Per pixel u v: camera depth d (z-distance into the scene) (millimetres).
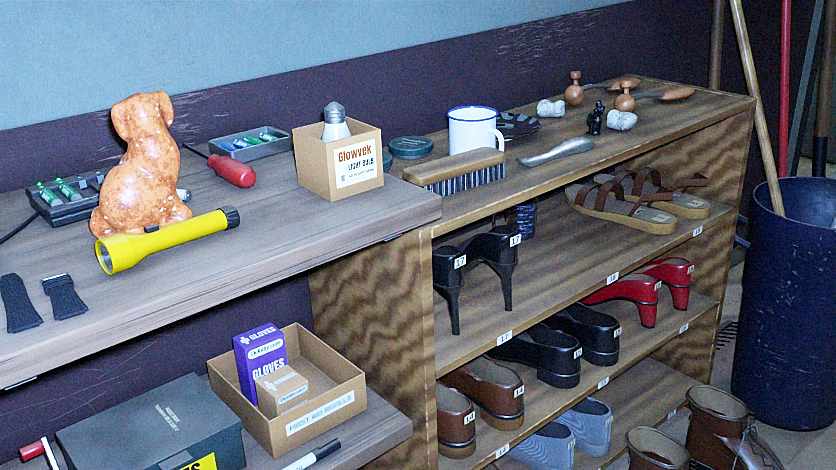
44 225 870
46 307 697
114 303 700
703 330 1787
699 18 1930
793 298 1656
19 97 952
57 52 964
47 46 954
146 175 802
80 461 961
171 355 1212
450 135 1241
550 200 1693
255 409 1067
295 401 1097
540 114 1448
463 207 1078
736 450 1580
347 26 1240
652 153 1745
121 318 683
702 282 1747
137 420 1031
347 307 1233
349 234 831
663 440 1538
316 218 861
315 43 1211
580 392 1441
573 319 1532
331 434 1116
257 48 1146
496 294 1320
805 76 2470
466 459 1286
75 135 1007
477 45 1443
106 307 693
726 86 2135
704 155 1642
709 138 1620
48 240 832
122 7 999
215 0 1079
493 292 1327
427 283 1048
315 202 904
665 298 1746
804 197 1832
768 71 2276
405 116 1380
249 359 1140
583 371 1501
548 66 1600
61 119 989
